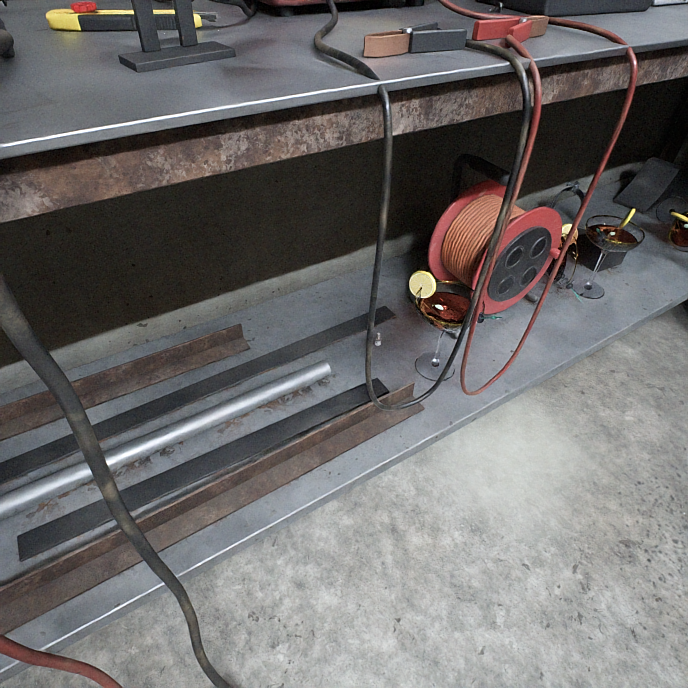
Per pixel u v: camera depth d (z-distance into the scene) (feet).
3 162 0.820
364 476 2.485
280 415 2.733
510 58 1.231
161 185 0.994
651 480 3.139
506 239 2.796
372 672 2.321
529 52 1.326
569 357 3.138
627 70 1.590
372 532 2.843
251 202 3.011
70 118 0.853
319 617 2.497
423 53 1.277
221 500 2.324
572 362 3.183
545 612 2.537
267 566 2.682
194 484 2.401
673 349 4.081
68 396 1.014
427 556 2.745
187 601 1.834
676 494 3.066
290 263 3.492
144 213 2.685
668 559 2.755
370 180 3.420
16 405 2.598
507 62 1.234
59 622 1.925
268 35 1.397
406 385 2.750
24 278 2.544
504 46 1.372
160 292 3.053
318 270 3.687
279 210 3.161
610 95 4.313
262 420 2.704
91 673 1.810
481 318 2.524
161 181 0.989
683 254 4.114
